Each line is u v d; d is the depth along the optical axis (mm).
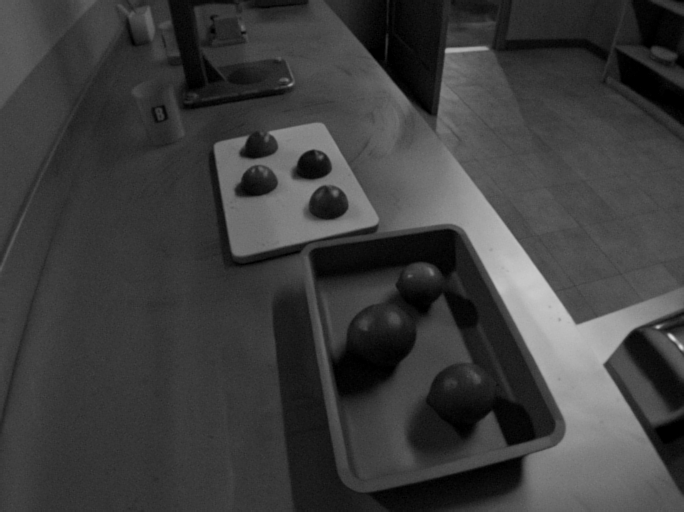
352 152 673
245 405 386
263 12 1274
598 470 328
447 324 438
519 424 359
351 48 1004
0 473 330
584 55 3375
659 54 2454
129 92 888
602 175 2117
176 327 449
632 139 2383
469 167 2173
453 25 3868
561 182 2075
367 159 658
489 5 4442
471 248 456
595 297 1563
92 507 317
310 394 393
